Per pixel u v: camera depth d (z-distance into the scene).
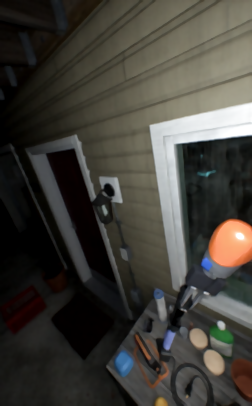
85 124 1.155
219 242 0.533
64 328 2.094
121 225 1.362
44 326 2.181
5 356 1.950
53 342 1.980
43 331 2.124
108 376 1.601
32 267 3.335
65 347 1.905
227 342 0.851
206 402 0.785
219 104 0.612
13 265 3.527
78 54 0.939
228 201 4.079
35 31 0.996
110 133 1.012
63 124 1.294
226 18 0.515
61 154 1.807
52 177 2.136
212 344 0.921
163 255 1.163
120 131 0.957
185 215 0.998
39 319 2.285
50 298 2.563
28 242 4.288
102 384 1.558
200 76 0.617
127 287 1.746
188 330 1.063
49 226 2.681
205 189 4.979
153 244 1.181
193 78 0.633
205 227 3.350
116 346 1.811
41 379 1.686
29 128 1.723
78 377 1.640
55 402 1.514
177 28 0.607
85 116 1.099
